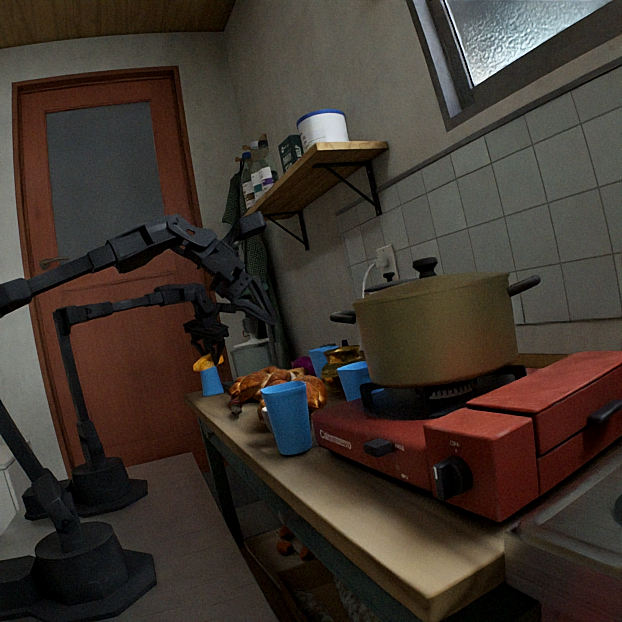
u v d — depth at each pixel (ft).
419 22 2.702
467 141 2.587
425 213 3.130
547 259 2.252
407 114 3.083
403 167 3.273
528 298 2.428
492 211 2.551
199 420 4.691
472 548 1.024
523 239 2.379
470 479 1.096
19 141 5.382
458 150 2.689
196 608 1.596
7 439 1.665
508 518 1.118
